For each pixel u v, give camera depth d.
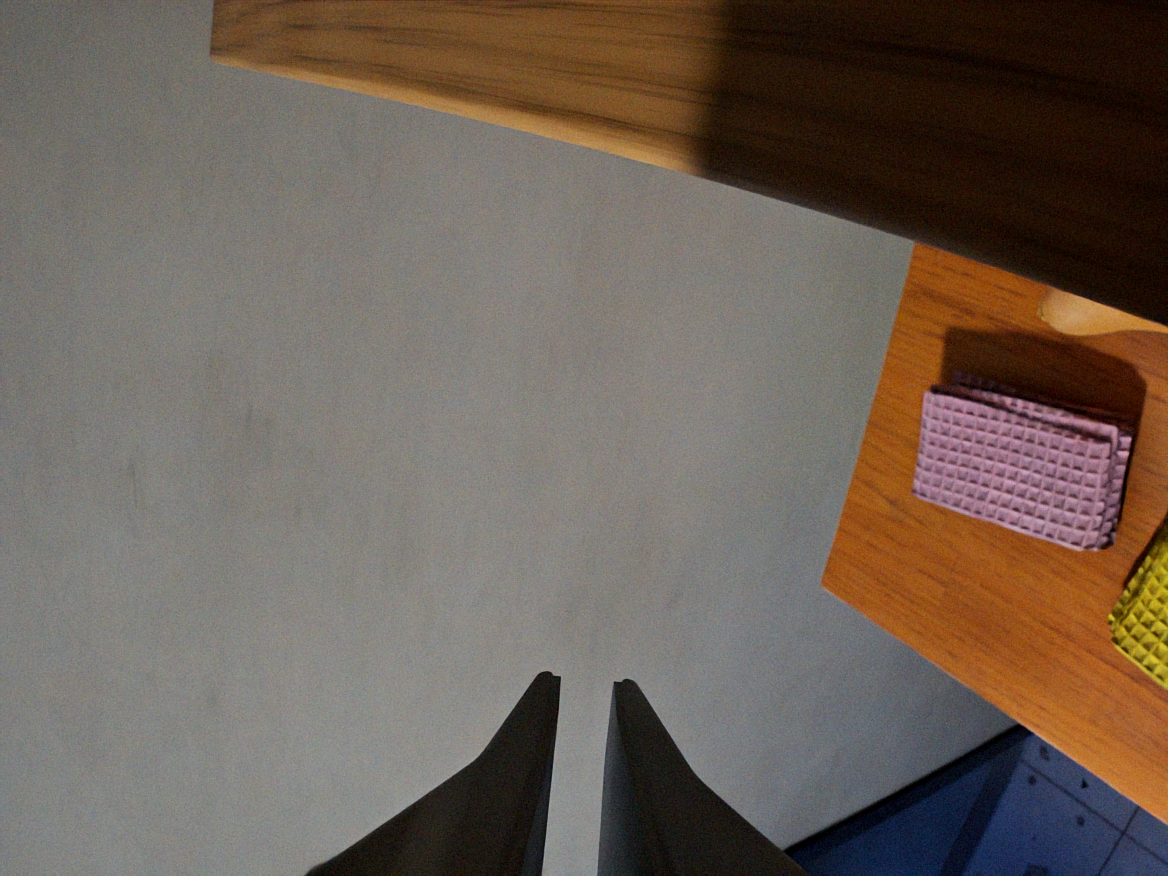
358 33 0.155
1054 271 0.061
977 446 0.437
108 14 0.308
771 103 0.080
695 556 0.615
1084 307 0.373
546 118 0.110
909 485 0.502
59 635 0.392
